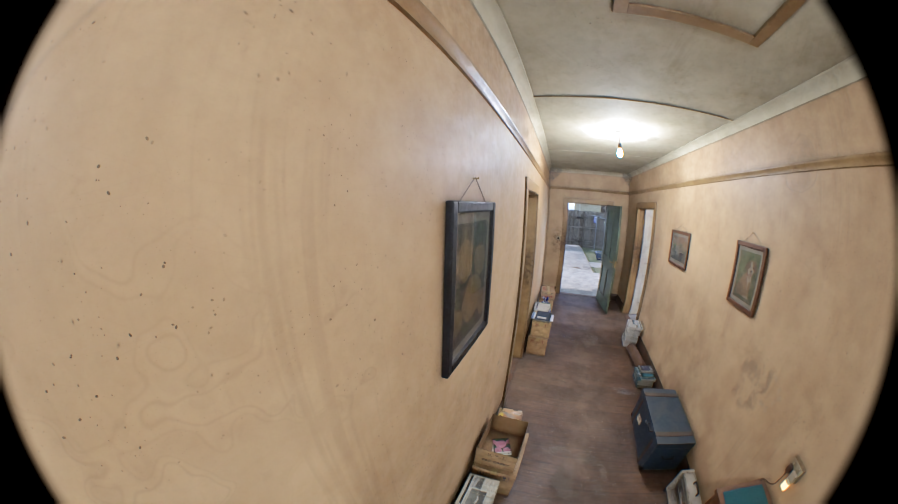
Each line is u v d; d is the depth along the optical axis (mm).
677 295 2063
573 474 1330
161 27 67
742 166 945
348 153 321
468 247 761
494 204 933
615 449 1458
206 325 170
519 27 819
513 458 1204
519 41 933
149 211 116
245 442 189
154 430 96
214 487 131
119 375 80
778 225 619
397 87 389
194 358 155
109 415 57
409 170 459
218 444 157
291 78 216
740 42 301
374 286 405
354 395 372
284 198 245
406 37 380
